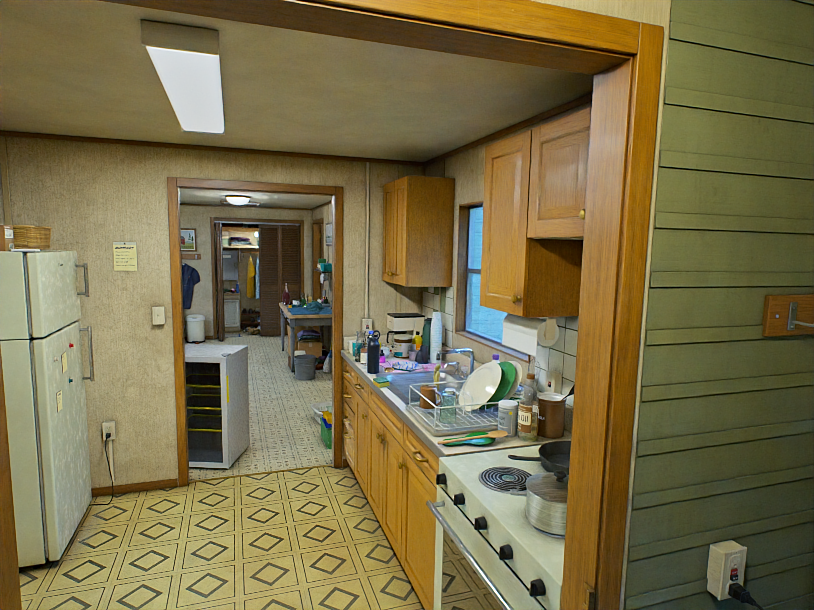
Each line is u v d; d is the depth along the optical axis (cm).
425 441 213.4
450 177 340.3
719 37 98.4
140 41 160.7
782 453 119.5
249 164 345.2
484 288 226.2
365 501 340.8
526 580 133.8
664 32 95.0
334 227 368.6
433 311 373.4
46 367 253.3
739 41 100.0
